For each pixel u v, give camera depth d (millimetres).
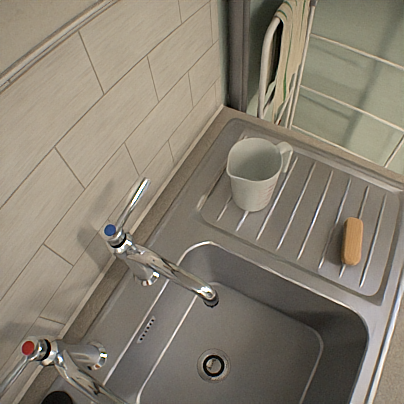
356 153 1457
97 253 532
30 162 326
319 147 702
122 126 458
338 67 1145
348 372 484
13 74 262
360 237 546
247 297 759
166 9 427
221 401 634
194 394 645
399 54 964
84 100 365
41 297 428
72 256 467
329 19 1005
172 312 655
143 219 630
